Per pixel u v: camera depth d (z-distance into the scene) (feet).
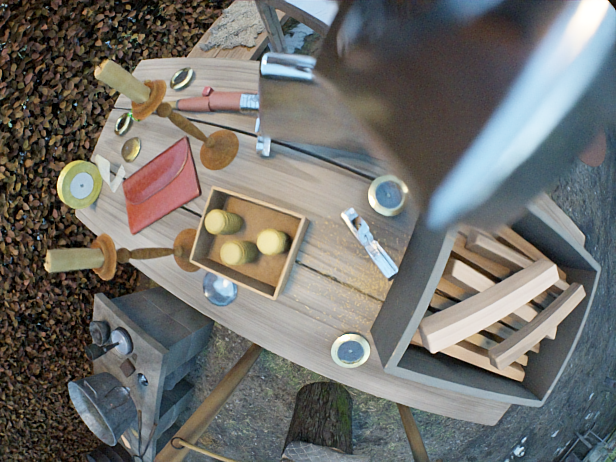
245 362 2.966
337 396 3.475
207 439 4.474
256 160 0.848
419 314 0.513
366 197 0.797
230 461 1.364
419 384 0.807
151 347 2.421
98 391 2.137
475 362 0.608
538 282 0.448
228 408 4.250
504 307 0.460
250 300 0.888
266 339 0.890
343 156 0.799
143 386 2.533
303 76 0.367
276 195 0.846
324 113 0.478
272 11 1.363
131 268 4.387
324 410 3.071
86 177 0.869
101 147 0.994
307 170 0.822
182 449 1.314
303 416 3.007
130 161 0.938
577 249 0.404
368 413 3.785
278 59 0.341
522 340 0.463
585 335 2.758
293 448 2.305
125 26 1.474
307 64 0.351
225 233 0.776
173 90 0.891
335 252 0.827
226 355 4.132
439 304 0.630
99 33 1.143
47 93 1.051
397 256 0.794
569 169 2.690
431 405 0.802
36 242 1.706
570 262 0.504
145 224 0.924
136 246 0.969
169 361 2.840
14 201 1.233
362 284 0.820
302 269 0.849
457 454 3.515
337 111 0.465
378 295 0.814
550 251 0.561
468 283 0.534
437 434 3.583
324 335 0.853
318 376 3.879
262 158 0.844
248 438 4.256
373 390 0.838
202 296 0.922
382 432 3.768
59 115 1.426
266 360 4.007
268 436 4.164
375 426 3.782
